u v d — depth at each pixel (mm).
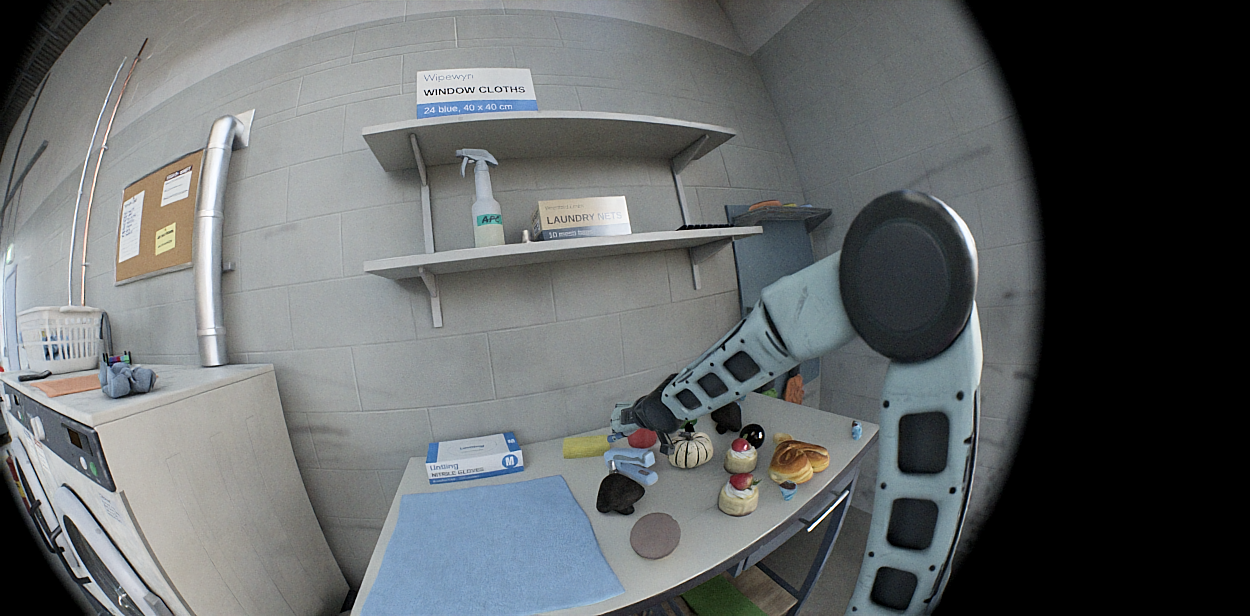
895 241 91
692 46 1076
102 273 684
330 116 874
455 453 715
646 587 275
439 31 939
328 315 833
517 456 701
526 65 961
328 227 851
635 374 917
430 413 844
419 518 515
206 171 689
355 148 876
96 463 138
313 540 642
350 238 856
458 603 290
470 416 855
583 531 435
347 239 854
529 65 962
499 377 873
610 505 448
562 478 633
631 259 943
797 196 1077
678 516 412
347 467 799
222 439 458
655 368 927
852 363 844
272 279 818
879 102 523
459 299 878
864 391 754
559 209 703
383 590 304
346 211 861
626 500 440
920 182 440
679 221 975
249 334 794
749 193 1030
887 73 426
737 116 1064
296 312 821
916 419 72
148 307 732
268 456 605
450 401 853
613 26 1027
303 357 813
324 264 842
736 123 1057
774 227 1014
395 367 844
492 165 745
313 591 511
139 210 729
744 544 283
